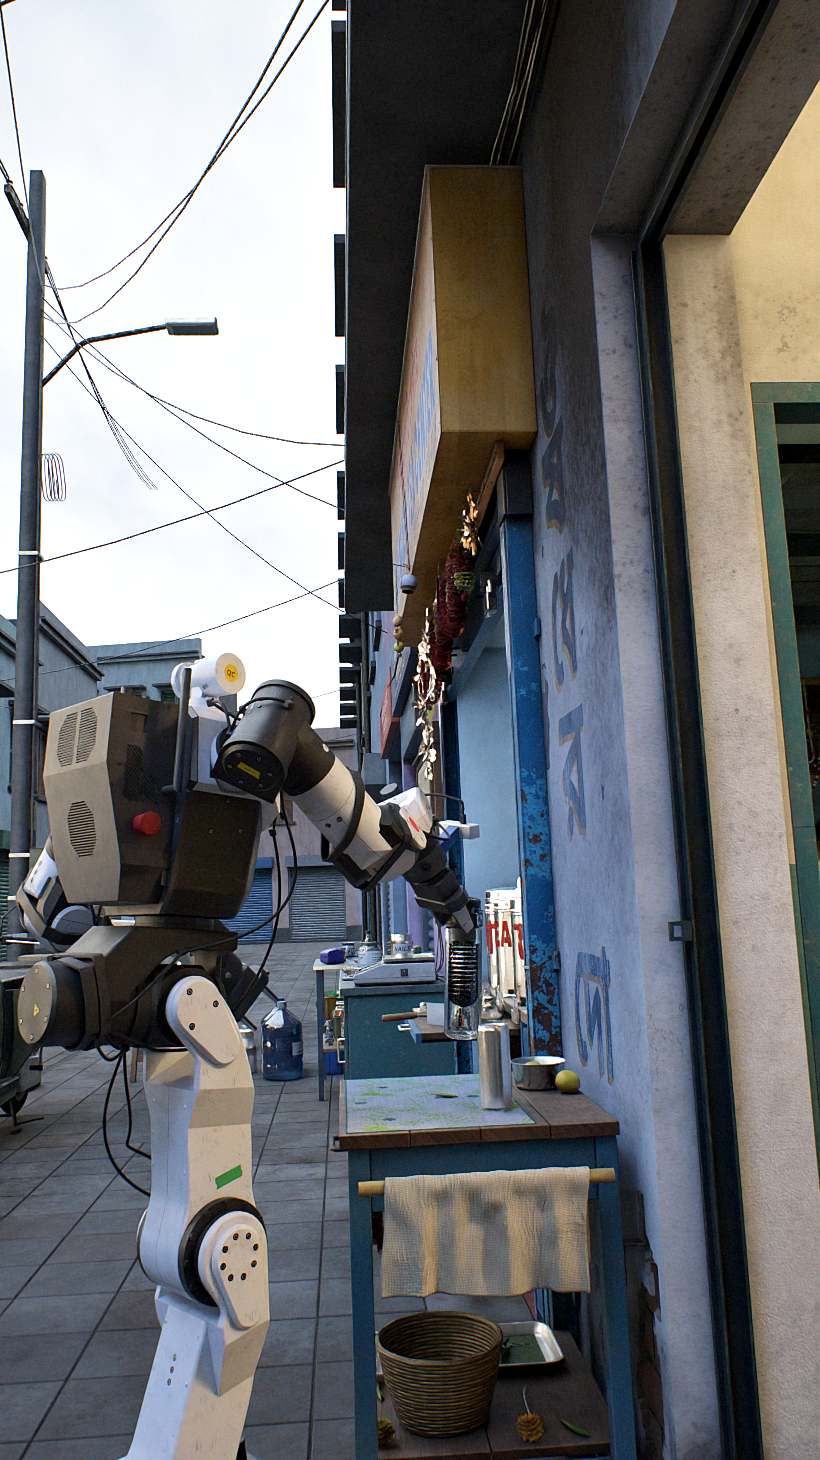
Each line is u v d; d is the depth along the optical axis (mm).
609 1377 1724
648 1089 1726
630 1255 1863
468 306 2537
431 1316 1967
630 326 1930
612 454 1887
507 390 2508
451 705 4375
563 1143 1780
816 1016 1766
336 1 5197
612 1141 1780
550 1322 2226
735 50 1488
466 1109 1913
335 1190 4223
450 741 4350
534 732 2515
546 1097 2008
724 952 1754
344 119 6396
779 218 2009
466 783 4277
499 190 2593
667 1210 1681
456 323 2527
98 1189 4382
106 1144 1562
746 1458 1617
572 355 2118
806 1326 1666
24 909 1759
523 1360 2042
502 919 3414
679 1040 1726
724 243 1970
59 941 1724
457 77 2403
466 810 4259
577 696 2161
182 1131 1541
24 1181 4552
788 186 2022
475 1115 1857
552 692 2410
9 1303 3132
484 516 3113
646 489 1880
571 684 2213
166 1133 1571
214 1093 1543
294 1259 3417
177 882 1520
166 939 1537
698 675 1817
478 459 2642
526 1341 2129
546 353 2371
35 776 7362
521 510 2570
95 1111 6109
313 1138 5180
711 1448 1628
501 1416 1837
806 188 2023
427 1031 3040
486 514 3086
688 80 1593
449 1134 1754
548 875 2462
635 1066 1800
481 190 2590
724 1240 1668
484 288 2547
